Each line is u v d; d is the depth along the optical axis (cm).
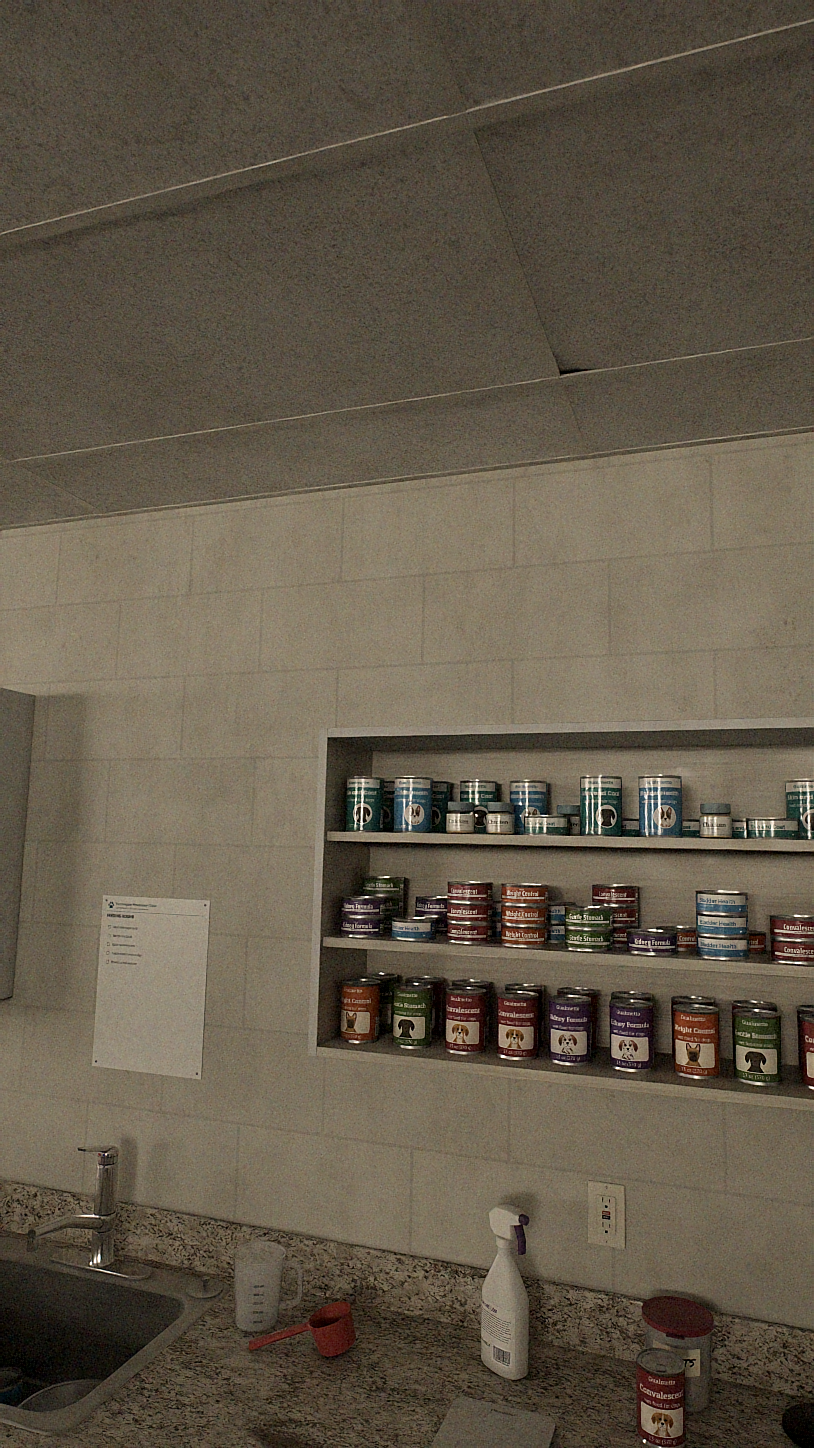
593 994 170.6
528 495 195.7
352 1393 152.7
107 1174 195.8
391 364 156.8
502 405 170.4
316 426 180.8
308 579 211.4
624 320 142.3
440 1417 146.8
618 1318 166.9
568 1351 167.1
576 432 180.2
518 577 194.1
